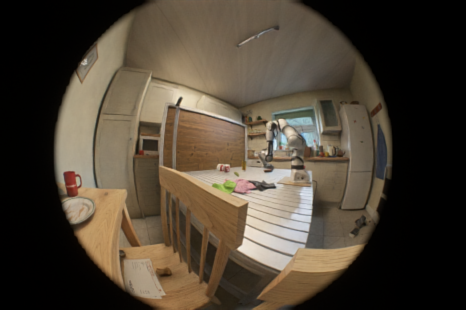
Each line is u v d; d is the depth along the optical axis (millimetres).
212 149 1535
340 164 858
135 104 872
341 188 780
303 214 260
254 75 1584
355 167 574
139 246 244
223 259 106
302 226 196
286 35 487
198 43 838
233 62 1286
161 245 303
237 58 1181
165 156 1070
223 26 553
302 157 670
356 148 569
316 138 1760
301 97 1744
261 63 1219
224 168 1316
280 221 258
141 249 215
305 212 266
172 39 651
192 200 194
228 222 108
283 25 335
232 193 571
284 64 1089
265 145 2562
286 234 187
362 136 443
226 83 1939
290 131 740
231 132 1815
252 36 675
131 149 890
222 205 118
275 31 490
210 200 139
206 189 153
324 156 1199
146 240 571
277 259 110
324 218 742
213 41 826
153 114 1282
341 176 817
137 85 836
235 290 160
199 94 2209
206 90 2217
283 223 243
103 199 160
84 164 297
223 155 1684
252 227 259
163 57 960
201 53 1057
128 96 780
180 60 1139
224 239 112
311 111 1683
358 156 532
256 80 1736
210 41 823
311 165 1288
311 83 1280
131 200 836
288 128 767
